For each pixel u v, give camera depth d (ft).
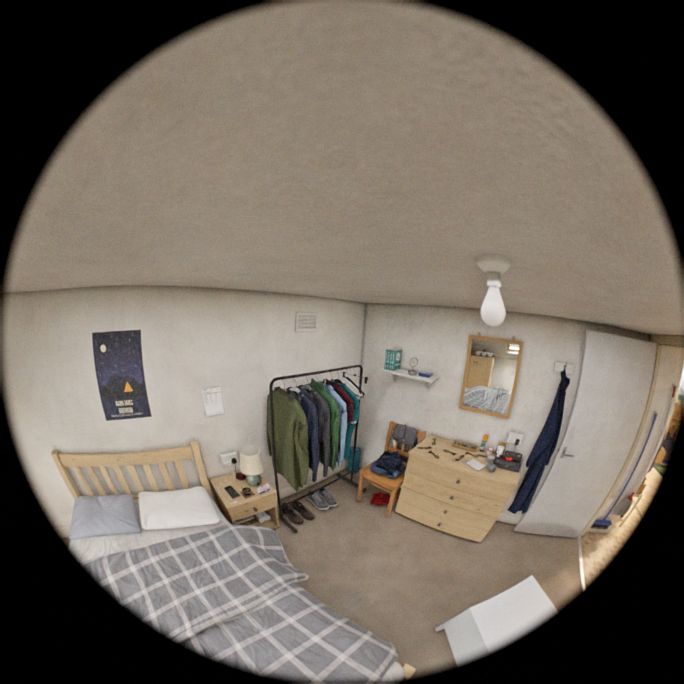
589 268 0.832
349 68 0.199
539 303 2.900
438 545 4.434
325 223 1.191
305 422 4.964
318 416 5.523
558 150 0.218
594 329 3.323
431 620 1.596
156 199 0.642
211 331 4.845
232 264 2.301
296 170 0.655
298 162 0.604
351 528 5.528
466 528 4.397
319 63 0.181
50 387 1.464
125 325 3.260
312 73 0.213
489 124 0.279
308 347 7.001
